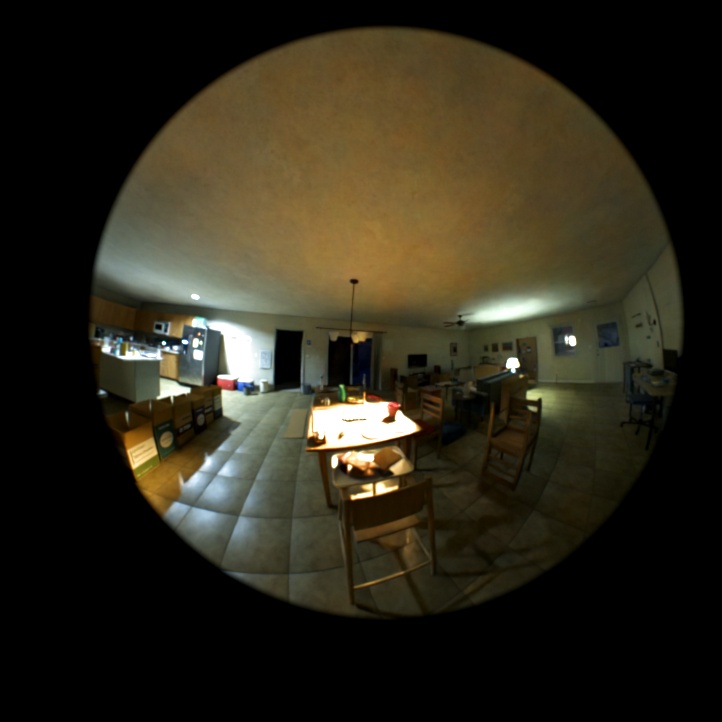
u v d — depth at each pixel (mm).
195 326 2474
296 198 759
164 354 1788
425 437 1368
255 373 3547
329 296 2763
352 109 292
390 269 1826
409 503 384
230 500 413
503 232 997
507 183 568
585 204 406
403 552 353
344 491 459
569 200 460
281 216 884
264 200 700
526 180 495
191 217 538
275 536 312
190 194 375
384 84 189
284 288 2282
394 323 5526
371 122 361
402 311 3837
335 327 4876
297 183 648
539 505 392
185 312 2636
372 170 633
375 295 2738
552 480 545
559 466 644
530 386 3620
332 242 1291
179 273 1151
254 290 2243
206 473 508
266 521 398
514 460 1042
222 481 539
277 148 396
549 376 3570
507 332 5487
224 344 3231
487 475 929
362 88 202
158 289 1328
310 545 333
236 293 2282
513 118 209
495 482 837
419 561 278
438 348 6510
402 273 1921
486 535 354
